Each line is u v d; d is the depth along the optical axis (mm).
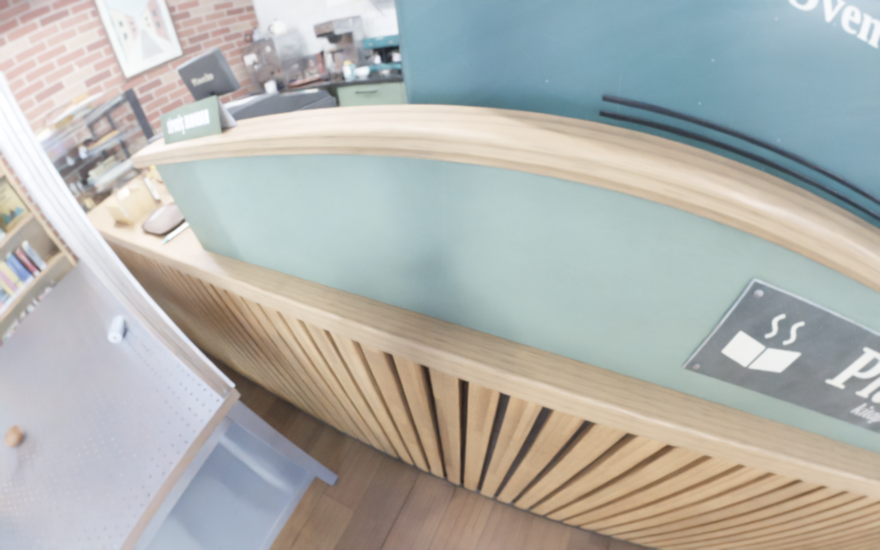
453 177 213
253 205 338
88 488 413
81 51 978
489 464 703
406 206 251
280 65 1976
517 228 222
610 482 483
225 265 463
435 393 472
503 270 258
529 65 189
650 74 155
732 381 214
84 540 344
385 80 1628
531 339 306
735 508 356
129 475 438
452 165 206
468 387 452
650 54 145
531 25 166
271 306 434
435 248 273
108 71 1206
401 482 1078
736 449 220
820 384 160
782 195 110
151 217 648
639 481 416
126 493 415
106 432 498
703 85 140
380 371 502
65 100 1043
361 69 1755
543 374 294
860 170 100
